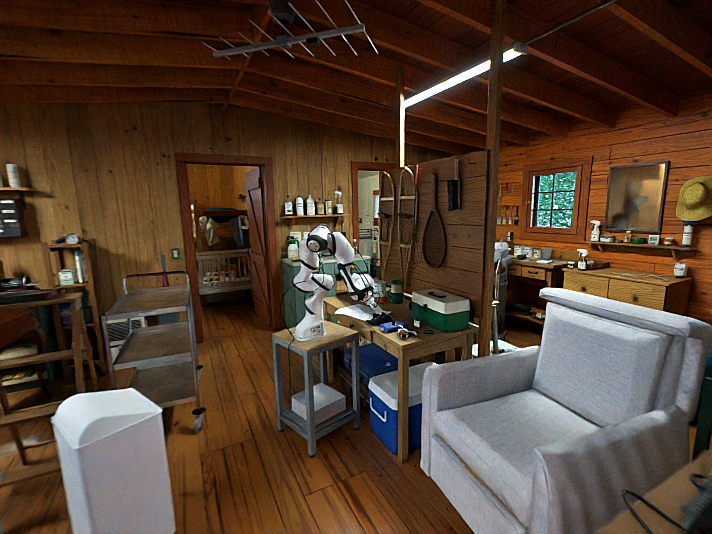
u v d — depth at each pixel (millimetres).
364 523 1669
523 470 1283
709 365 2204
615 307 1529
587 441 1156
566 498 1077
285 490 1875
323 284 2147
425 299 2203
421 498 1807
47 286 3321
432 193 2427
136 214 3565
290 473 1996
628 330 1445
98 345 3285
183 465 2076
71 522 1706
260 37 2173
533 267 3775
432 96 2911
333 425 2207
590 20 2029
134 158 3493
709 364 2205
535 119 3487
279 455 2145
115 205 3474
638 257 3268
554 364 1727
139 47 2332
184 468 2051
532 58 2501
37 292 1852
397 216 2836
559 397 1700
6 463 2122
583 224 3662
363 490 1865
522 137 4093
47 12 1769
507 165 4440
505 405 1705
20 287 3039
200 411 2389
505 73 2609
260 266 4624
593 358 1550
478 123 3759
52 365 3133
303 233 4405
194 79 2902
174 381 2683
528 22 2022
